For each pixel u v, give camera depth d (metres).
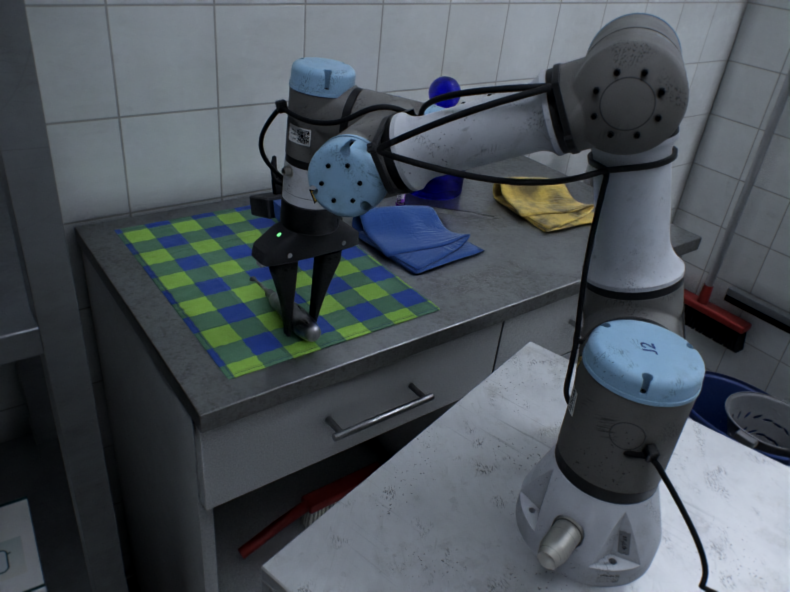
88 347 1.091
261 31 1.015
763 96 1.796
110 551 0.769
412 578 0.556
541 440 0.715
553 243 1.075
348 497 0.623
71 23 0.859
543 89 0.445
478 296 0.909
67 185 0.951
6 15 0.469
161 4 0.913
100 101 0.925
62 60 0.873
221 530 1.111
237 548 1.084
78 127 0.923
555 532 0.545
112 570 0.785
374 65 1.165
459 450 0.690
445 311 0.868
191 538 0.849
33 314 0.599
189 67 0.975
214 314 0.811
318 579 0.547
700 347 2.128
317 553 0.568
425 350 0.864
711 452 0.724
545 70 0.468
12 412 1.065
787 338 1.898
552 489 0.572
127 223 0.995
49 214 0.551
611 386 0.497
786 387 1.934
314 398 0.779
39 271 0.568
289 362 0.745
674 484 0.677
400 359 0.809
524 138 0.476
